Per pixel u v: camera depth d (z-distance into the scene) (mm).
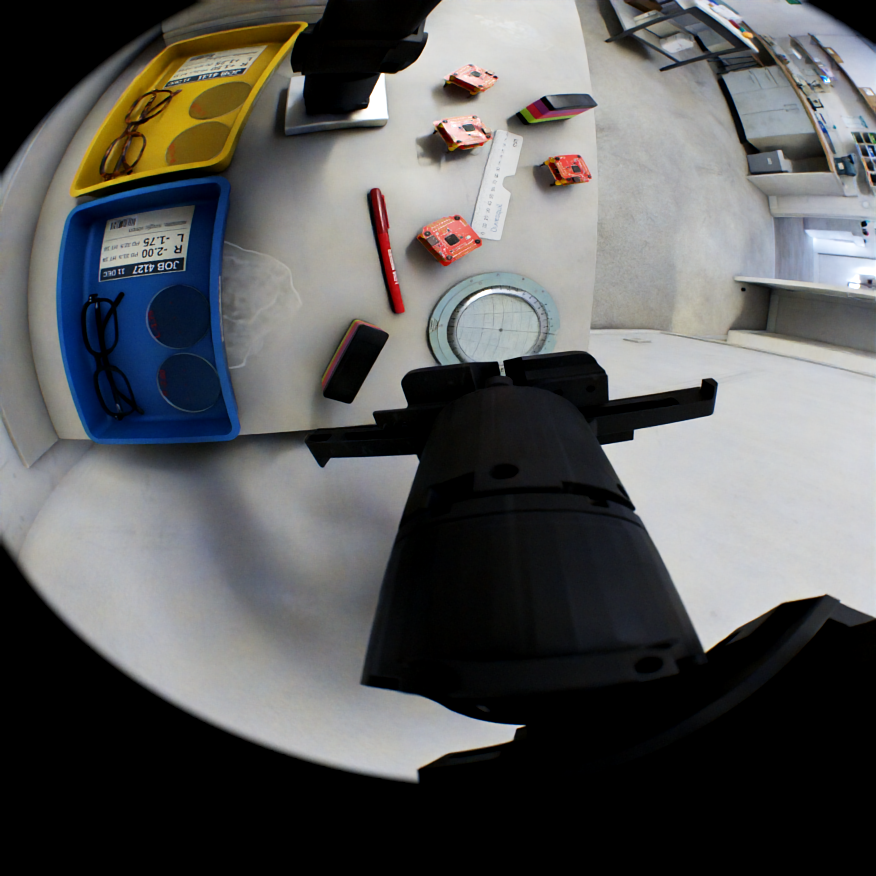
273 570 139
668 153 1536
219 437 201
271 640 76
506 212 303
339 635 97
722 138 1788
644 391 602
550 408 98
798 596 97
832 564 113
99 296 140
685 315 1950
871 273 2661
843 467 253
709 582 141
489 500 55
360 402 294
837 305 2036
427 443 98
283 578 134
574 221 341
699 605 121
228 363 227
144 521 131
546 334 360
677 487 273
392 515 228
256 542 162
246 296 221
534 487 59
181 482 204
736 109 1734
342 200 232
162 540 122
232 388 227
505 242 313
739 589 126
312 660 70
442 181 264
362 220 246
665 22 685
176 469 222
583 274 367
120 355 166
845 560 110
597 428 124
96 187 80
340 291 258
